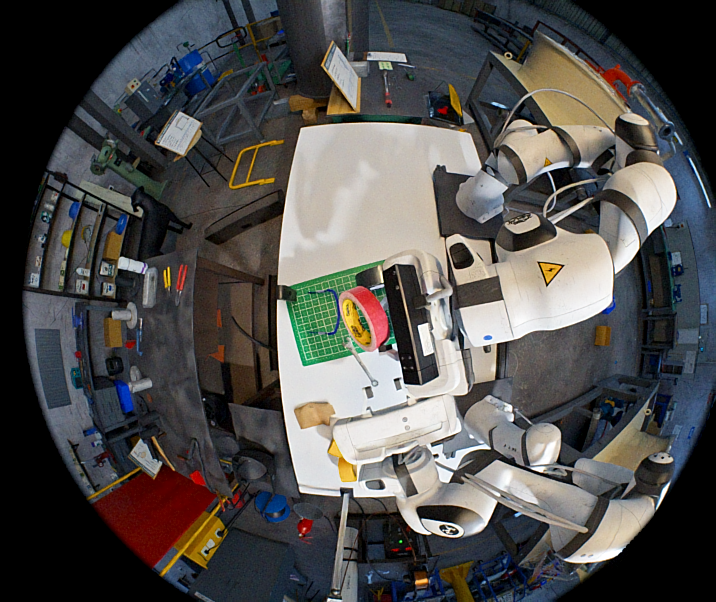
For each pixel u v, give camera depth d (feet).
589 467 0.545
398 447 0.840
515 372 4.837
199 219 4.970
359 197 2.439
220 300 4.195
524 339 4.933
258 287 4.843
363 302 0.935
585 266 0.379
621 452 1.446
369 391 0.959
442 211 2.297
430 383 0.771
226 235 4.687
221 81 3.311
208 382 3.977
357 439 0.871
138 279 2.184
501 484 0.650
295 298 2.243
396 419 0.891
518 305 0.518
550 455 0.841
